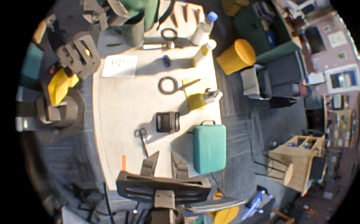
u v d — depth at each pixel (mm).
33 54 415
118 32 360
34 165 496
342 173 1378
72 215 395
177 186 143
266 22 1181
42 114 165
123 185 128
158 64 472
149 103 454
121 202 947
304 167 1101
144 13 290
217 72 1454
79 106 336
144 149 433
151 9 298
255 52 1322
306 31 2172
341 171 1436
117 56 406
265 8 992
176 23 501
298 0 1261
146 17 322
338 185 1383
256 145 1673
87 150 874
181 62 509
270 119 1839
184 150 496
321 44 1840
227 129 1467
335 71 1748
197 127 470
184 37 520
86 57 115
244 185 1574
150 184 134
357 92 1085
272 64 1420
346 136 1480
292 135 2235
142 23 307
